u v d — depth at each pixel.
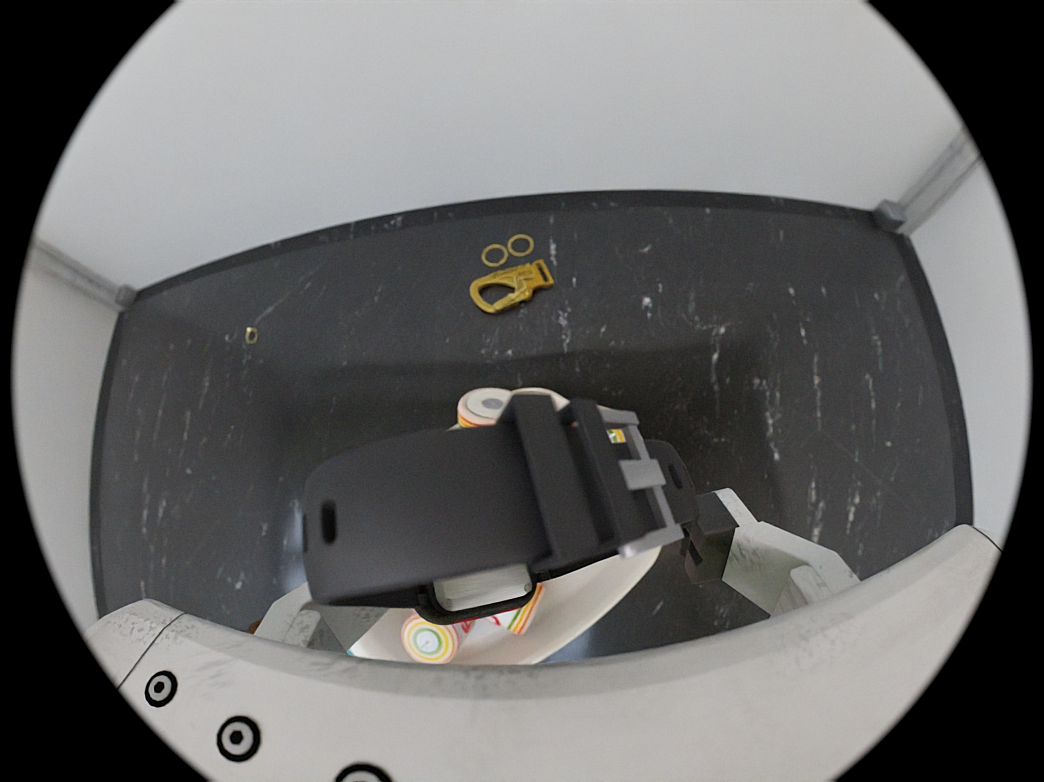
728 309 0.370
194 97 0.216
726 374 0.351
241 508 0.363
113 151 0.221
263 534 0.352
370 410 0.379
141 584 0.342
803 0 0.151
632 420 0.063
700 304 0.374
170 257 0.448
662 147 0.356
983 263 0.232
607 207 0.422
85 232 0.314
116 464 0.405
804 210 0.398
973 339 0.271
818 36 0.179
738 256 0.386
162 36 0.136
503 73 0.272
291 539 0.348
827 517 0.296
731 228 0.398
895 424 0.308
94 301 0.439
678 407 0.348
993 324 0.230
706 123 0.315
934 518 0.265
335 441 0.374
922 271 0.355
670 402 0.350
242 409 0.399
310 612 0.059
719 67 0.246
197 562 0.347
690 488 0.070
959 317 0.294
